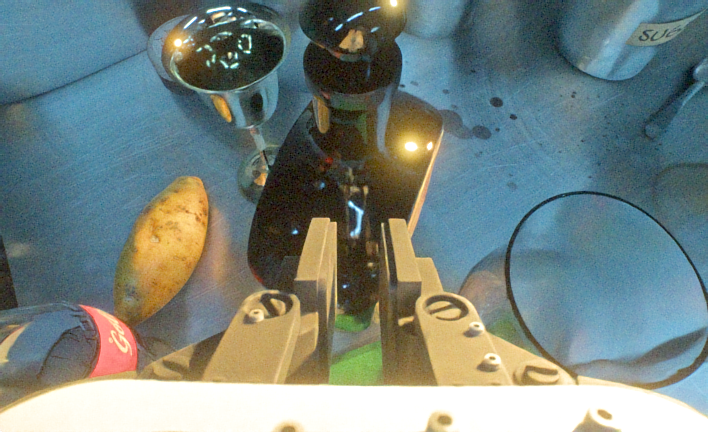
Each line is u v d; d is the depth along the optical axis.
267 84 0.231
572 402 0.052
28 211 0.332
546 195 0.344
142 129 0.370
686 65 0.416
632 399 0.053
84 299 0.299
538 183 0.349
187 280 0.308
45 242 0.319
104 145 0.362
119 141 0.364
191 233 0.284
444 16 0.400
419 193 0.184
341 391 0.055
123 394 0.053
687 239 0.326
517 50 0.420
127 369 0.198
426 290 0.103
